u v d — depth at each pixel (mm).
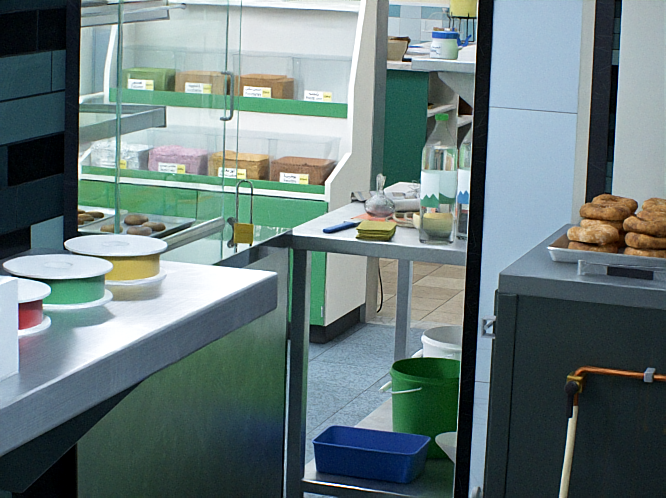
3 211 1403
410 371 5115
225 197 7029
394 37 10041
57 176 1485
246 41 7432
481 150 3981
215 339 1276
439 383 4891
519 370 3375
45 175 1465
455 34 4387
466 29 11785
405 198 5072
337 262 7065
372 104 7301
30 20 1412
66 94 1482
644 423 3308
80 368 1077
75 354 1108
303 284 4619
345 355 6908
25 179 1432
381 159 7474
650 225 3463
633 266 3345
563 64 3887
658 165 3844
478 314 4052
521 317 3356
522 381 3376
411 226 4725
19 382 1037
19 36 1398
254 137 7242
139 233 4325
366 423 5279
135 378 1151
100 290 1260
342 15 7270
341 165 7013
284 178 6976
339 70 7315
